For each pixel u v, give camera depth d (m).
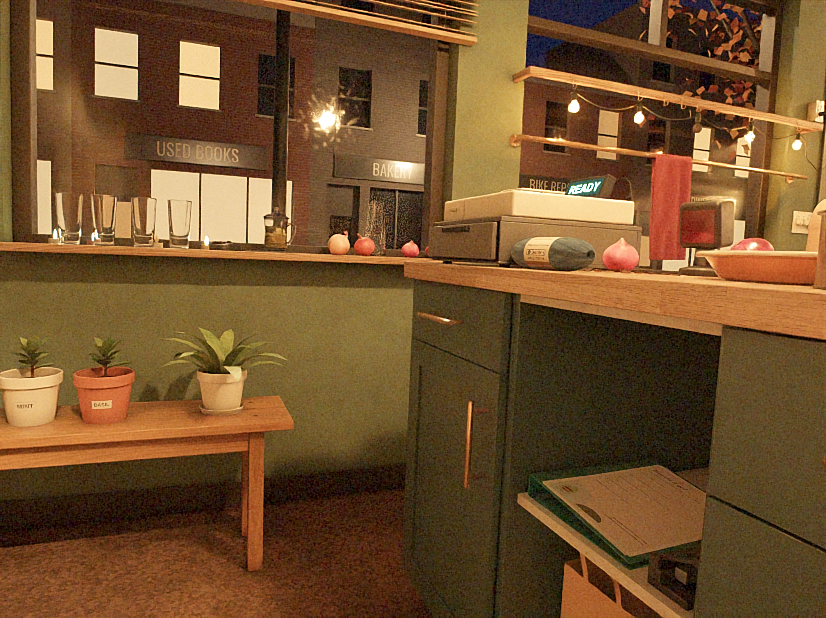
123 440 1.460
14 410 1.442
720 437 0.596
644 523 0.900
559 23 2.431
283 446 2.089
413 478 1.427
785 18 2.898
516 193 1.086
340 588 1.572
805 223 2.957
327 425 2.142
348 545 1.808
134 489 1.916
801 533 0.514
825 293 0.479
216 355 1.632
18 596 1.461
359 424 2.188
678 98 2.435
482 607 1.084
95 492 1.872
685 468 1.200
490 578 1.070
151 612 1.428
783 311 0.512
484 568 1.078
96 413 1.493
